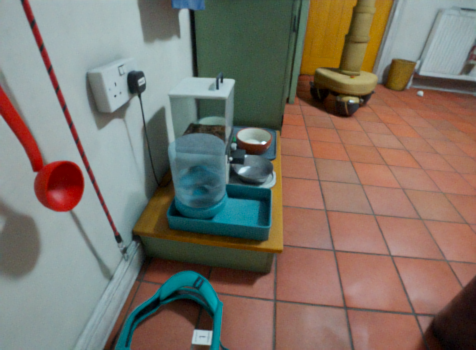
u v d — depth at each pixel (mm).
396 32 2235
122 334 498
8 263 324
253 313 632
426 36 2208
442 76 2289
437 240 823
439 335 547
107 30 487
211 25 989
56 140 395
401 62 2187
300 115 1718
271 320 617
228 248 678
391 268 736
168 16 776
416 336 573
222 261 723
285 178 1114
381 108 1906
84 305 501
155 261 757
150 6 650
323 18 2324
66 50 390
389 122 1676
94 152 500
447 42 2106
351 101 1599
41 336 388
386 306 639
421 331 584
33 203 361
